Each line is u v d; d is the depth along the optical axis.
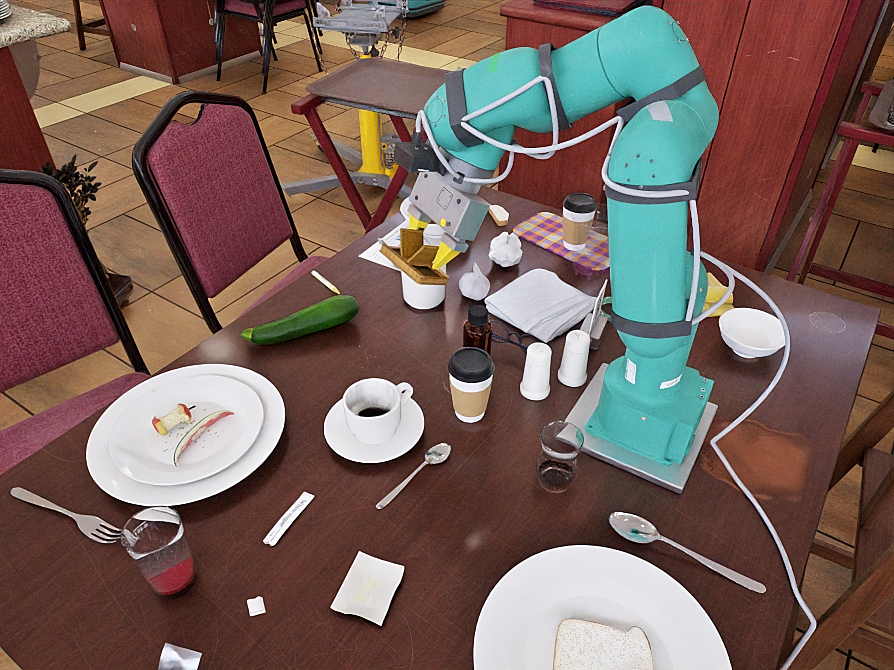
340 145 3.334
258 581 0.795
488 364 0.938
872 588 0.946
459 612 0.767
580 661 0.706
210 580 0.796
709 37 2.159
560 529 0.854
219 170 1.601
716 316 1.202
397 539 0.841
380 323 1.180
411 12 5.429
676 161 0.623
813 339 1.153
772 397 1.042
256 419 0.963
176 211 1.511
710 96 0.698
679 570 0.810
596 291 1.259
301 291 1.253
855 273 2.655
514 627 0.739
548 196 2.654
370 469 0.927
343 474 0.920
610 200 0.673
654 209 0.645
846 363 1.105
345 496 0.891
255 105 4.016
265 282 2.582
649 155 0.624
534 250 1.370
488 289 1.231
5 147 2.159
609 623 0.751
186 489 0.876
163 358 2.234
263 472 0.921
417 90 1.997
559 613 0.759
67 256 1.377
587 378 1.073
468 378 0.925
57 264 1.369
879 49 3.499
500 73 0.718
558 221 1.455
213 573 0.803
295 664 0.720
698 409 0.897
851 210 3.055
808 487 0.908
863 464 1.244
